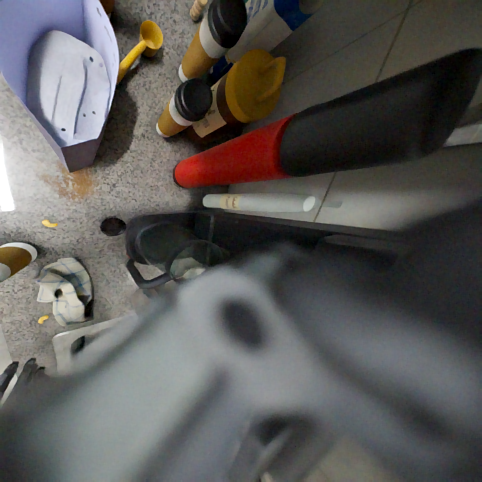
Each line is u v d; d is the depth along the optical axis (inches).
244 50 9.55
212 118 9.92
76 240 12.05
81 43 7.32
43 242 11.18
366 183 8.11
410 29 6.86
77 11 6.83
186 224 13.86
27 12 6.00
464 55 3.02
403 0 6.99
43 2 6.03
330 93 9.22
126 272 14.87
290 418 2.05
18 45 6.38
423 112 3.26
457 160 6.07
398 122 3.51
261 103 8.78
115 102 10.13
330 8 9.11
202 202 15.70
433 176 6.51
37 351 13.90
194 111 8.25
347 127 4.16
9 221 10.00
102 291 14.51
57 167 10.06
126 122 10.75
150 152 12.06
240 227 9.55
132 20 9.15
